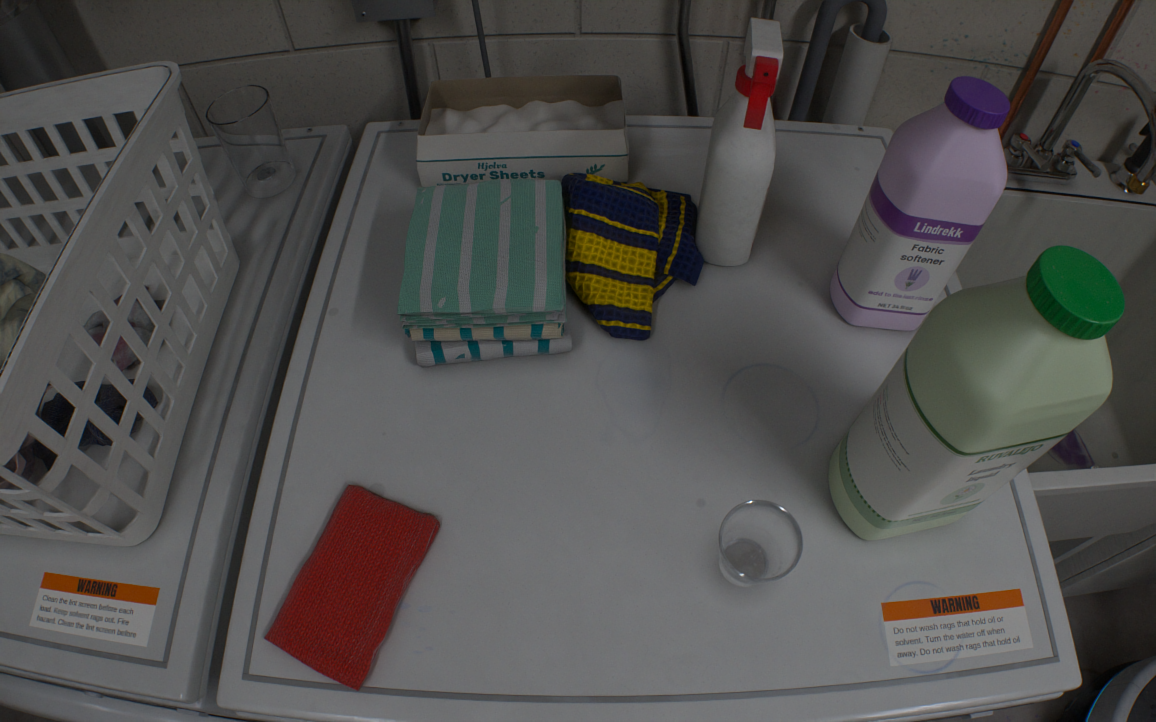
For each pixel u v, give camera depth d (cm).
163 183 74.8
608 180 69.1
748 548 49.6
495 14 80.9
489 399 57.2
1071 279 29.4
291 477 53.1
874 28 76.0
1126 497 72.3
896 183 47.7
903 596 47.0
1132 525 88.0
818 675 44.1
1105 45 75.5
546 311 54.2
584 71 88.6
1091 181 91.2
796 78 88.3
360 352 60.0
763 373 58.4
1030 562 47.8
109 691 44.9
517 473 53.4
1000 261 99.8
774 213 69.5
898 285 55.1
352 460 54.0
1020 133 86.6
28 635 44.4
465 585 48.3
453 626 46.6
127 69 49.4
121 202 43.3
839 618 46.3
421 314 53.5
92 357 41.0
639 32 83.2
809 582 48.0
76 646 44.3
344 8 79.0
